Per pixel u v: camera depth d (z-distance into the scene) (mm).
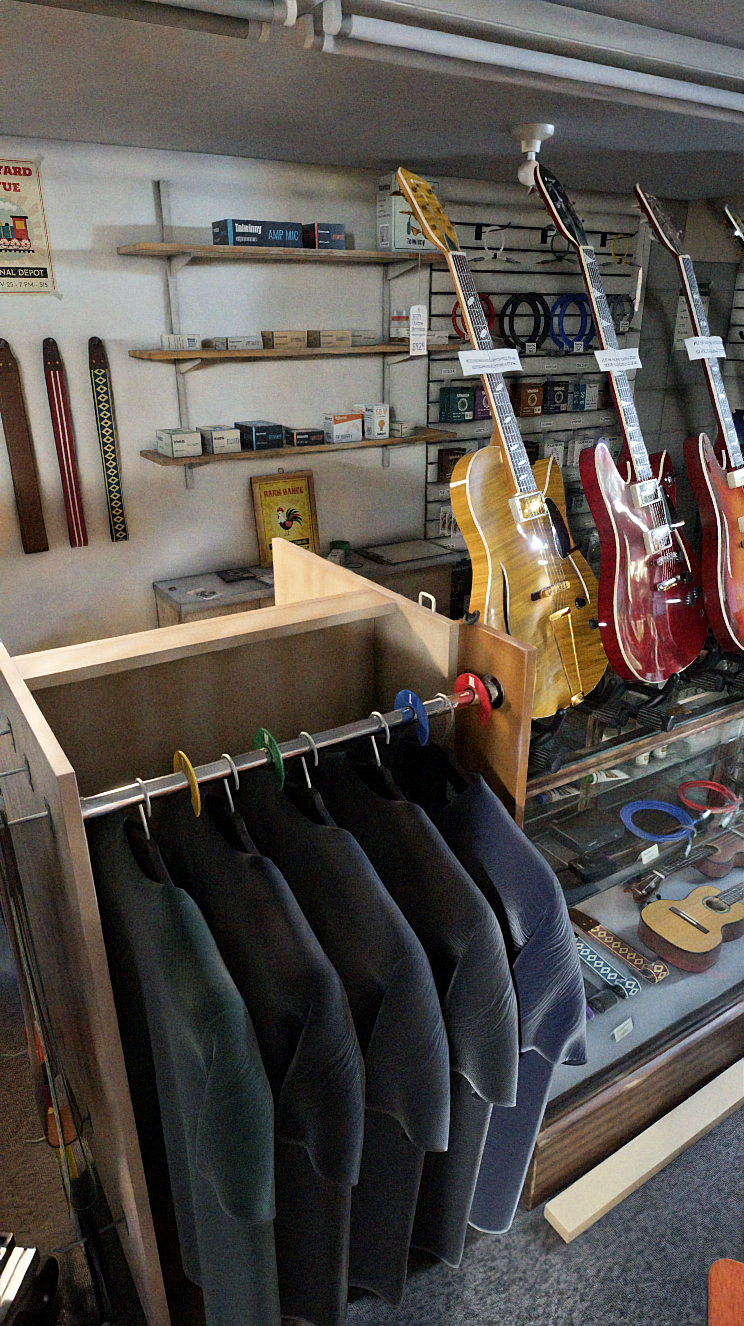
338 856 978
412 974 907
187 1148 961
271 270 2664
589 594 1666
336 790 1163
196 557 2861
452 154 2471
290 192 2612
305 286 2741
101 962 896
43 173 2246
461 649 1203
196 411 2690
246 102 1851
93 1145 1466
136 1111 1218
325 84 1708
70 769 807
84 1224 1195
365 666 1379
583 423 3579
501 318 3122
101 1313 1216
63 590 2657
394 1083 937
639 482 1675
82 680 1126
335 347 2621
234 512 2880
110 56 1512
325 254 2501
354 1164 874
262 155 2475
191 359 2500
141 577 2781
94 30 1372
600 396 3579
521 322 3227
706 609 1772
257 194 2561
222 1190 824
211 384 2686
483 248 3046
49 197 2272
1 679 1054
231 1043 812
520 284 3165
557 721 1504
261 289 2667
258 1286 968
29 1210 1735
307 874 1033
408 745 1222
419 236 2670
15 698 959
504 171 2772
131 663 1085
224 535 2889
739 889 2201
